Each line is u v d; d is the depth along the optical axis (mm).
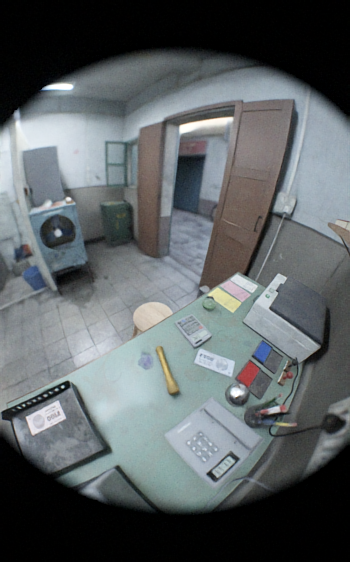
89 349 1159
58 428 240
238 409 365
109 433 276
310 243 892
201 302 751
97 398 352
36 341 1076
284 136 612
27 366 860
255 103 601
